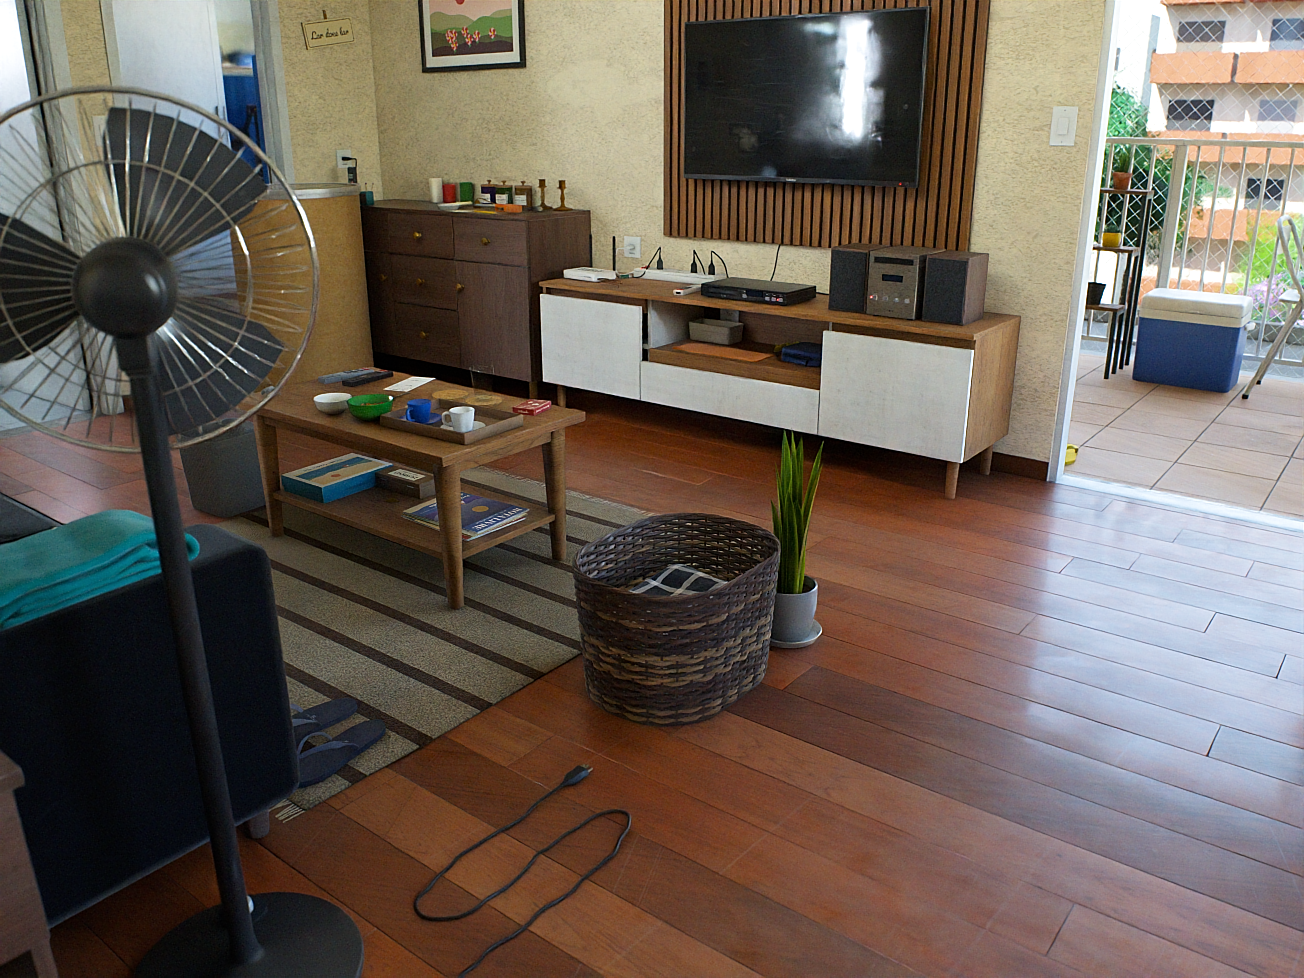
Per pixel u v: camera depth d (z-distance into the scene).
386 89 5.016
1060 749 2.009
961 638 2.449
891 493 3.407
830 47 3.474
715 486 3.479
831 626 2.511
